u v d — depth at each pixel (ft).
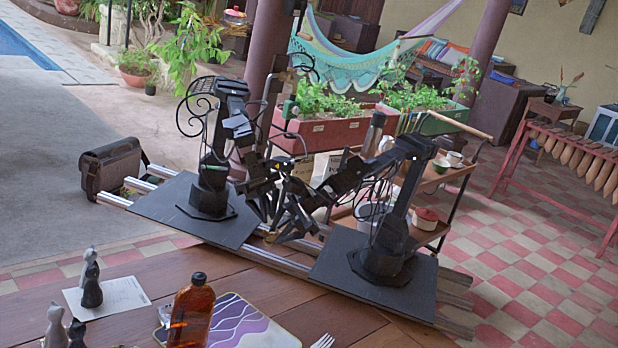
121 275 4.474
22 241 8.453
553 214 15.493
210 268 4.869
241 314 4.378
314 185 11.451
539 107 19.486
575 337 9.809
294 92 8.340
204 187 5.473
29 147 11.404
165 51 18.140
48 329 3.515
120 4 20.344
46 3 24.842
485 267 11.463
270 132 10.143
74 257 8.406
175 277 4.625
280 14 8.146
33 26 22.397
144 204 5.390
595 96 25.573
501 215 14.434
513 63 28.172
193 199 5.498
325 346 4.285
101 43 21.084
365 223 9.141
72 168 11.021
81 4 23.775
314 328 4.455
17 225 8.802
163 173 6.222
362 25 27.339
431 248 10.741
